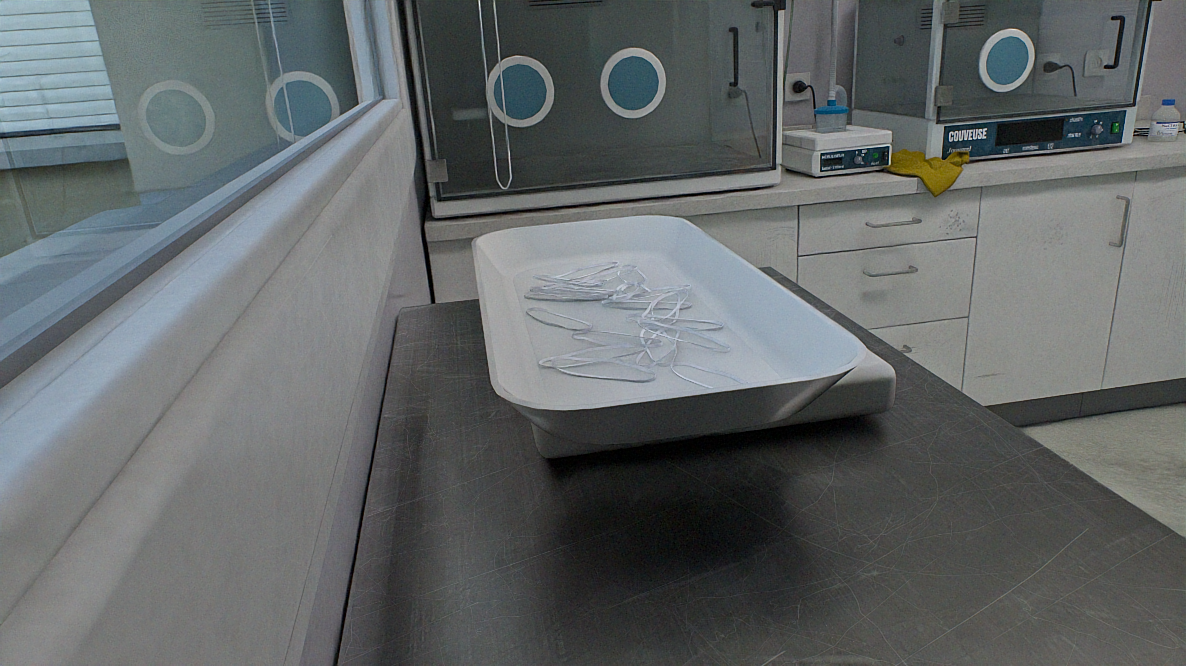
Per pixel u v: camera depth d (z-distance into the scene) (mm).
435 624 466
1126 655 409
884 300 2130
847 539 517
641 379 629
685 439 639
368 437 691
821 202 1990
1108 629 427
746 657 425
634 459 634
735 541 523
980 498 551
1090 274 2213
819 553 505
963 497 554
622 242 1013
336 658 468
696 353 681
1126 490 2063
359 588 502
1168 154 2110
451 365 850
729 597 471
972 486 566
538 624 460
